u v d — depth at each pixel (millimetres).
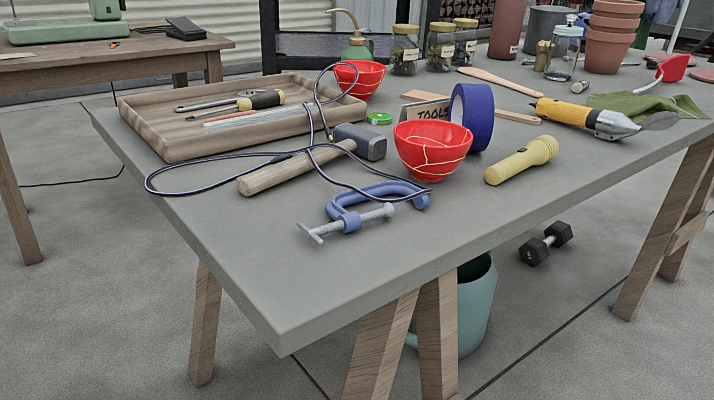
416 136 771
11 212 1621
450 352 830
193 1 3693
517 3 1434
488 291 1346
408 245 583
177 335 1456
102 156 2566
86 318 1504
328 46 2045
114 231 1939
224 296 1619
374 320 704
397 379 1341
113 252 1814
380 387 727
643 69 1478
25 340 1416
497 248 1933
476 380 1348
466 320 1333
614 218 2182
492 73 1362
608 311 1623
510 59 1516
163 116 937
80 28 1690
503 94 1178
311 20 4400
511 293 1688
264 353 1406
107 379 1305
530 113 1054
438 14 1797
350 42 1161
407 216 644
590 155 855
